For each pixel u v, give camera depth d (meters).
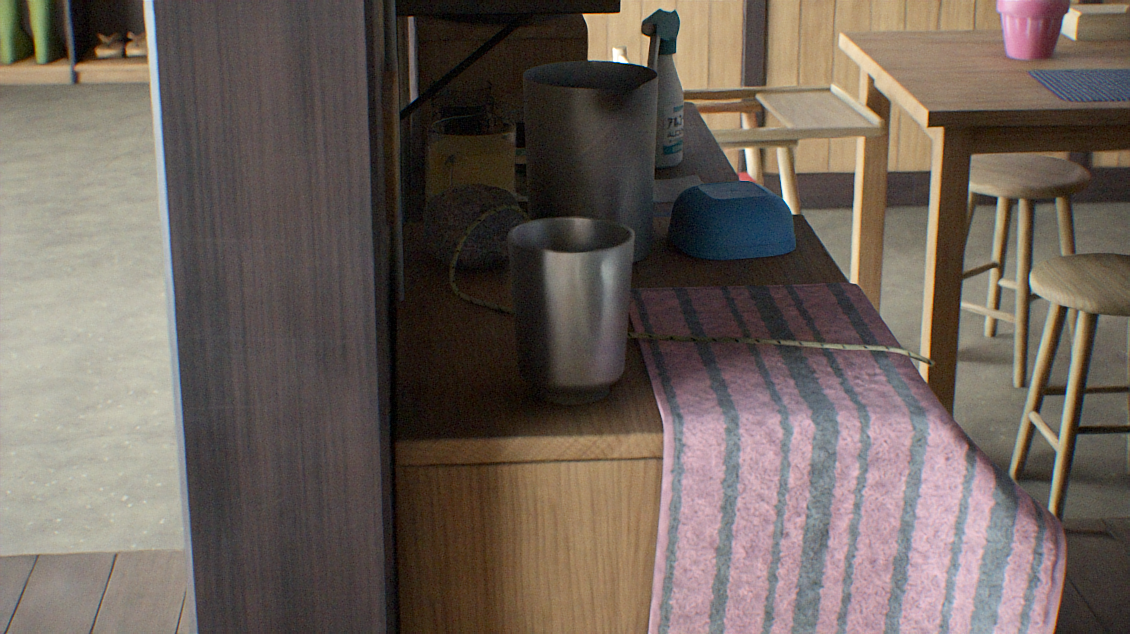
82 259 5.013
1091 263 3.511
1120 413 3.995
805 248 1.619
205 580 1.187
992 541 1.246
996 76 3.714
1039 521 1.249
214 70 1.085
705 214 1.588
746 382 1.311
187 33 1.077
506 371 1.343
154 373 4.220
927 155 5.451
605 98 1.511
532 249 1.240
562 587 1.267
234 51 1.082
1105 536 3.441
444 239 1.550
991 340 4.420
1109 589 3.247
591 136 1.525
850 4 5.293
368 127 1.102
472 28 2.710
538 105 1.536
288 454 1.164
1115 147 3.549
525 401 1.289
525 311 1.263
